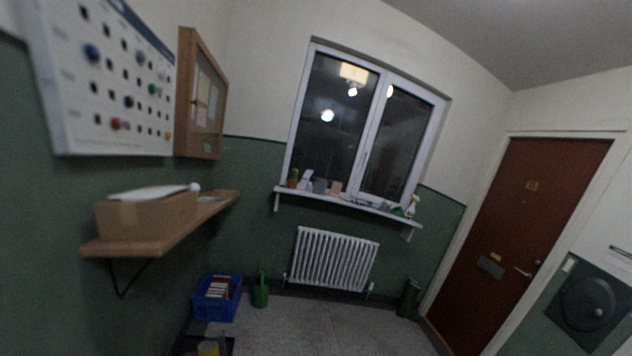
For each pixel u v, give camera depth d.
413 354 1.932
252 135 1.238
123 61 0.268
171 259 1.066
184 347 1.352
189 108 0.628
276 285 2.173
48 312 0.341
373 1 0.662
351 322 2.053
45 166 0.238
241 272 2.019
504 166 1.354
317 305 2.128
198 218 0.730
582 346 0.938
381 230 1.954
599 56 0.454
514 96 1.047
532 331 1.285
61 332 0.390
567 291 1.008
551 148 0.947
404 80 1.089
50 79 0.163
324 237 1.857
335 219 1.829
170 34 0.379
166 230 0.499
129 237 0.471
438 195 1.751
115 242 0.459
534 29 0.508
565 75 0.659
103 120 0.302
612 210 0.693
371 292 2.421
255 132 1.227
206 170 1.235
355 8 0.691
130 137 0.416
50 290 0.338
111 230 0.439
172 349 1.225
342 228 1.896
